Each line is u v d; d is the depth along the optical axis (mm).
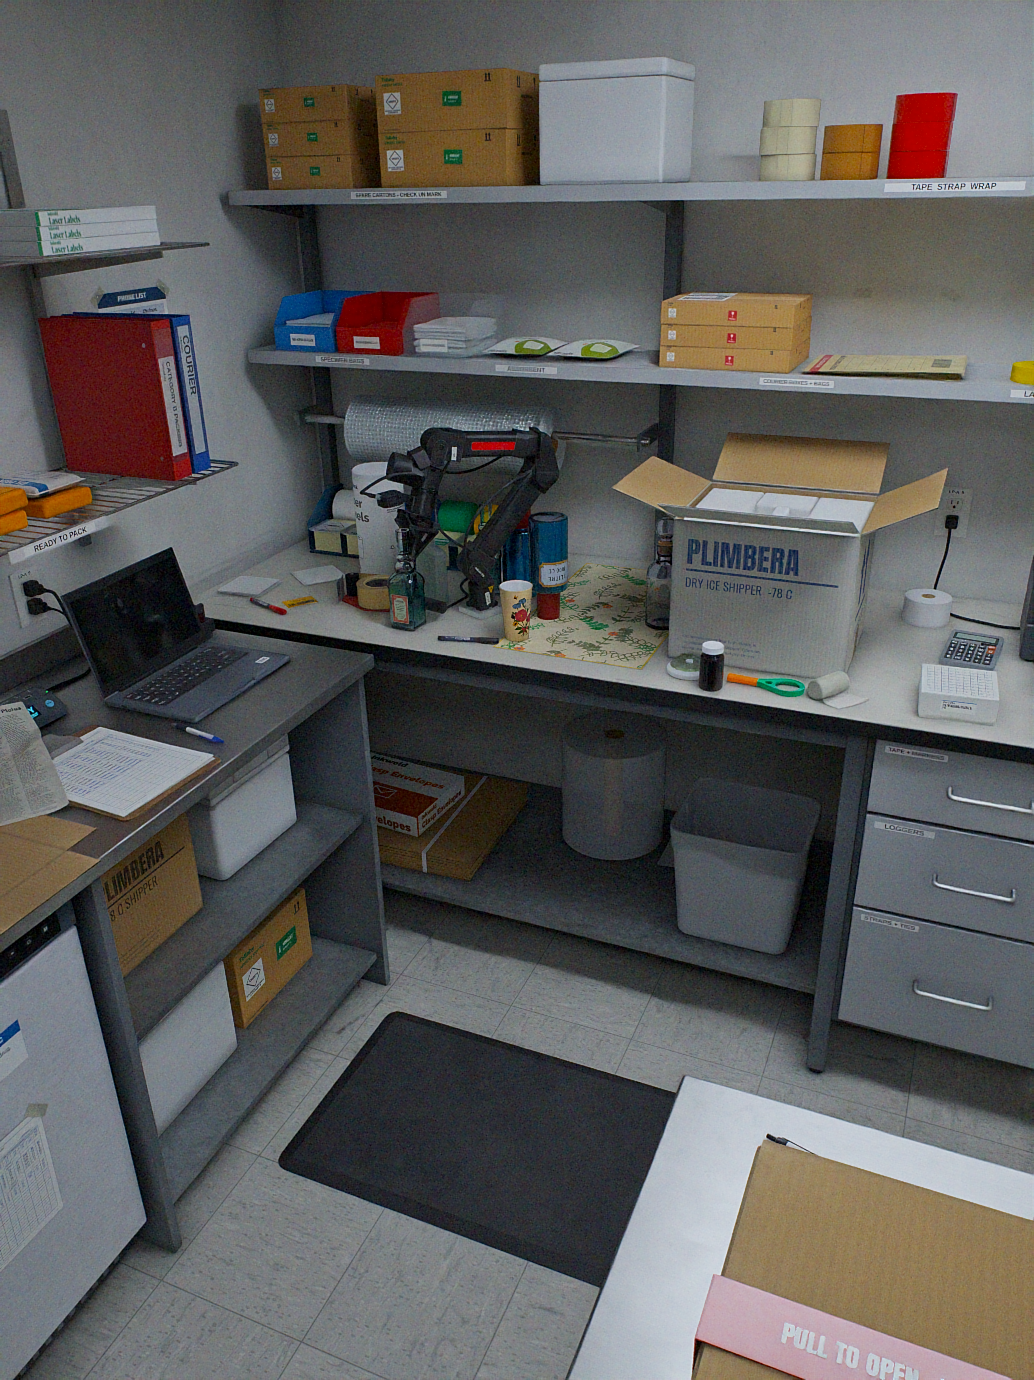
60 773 1887
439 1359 1866
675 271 2495
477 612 2513
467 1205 2131
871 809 2100
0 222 1787
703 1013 2615
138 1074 1874
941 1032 2242
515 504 2448
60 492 1935
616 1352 991
